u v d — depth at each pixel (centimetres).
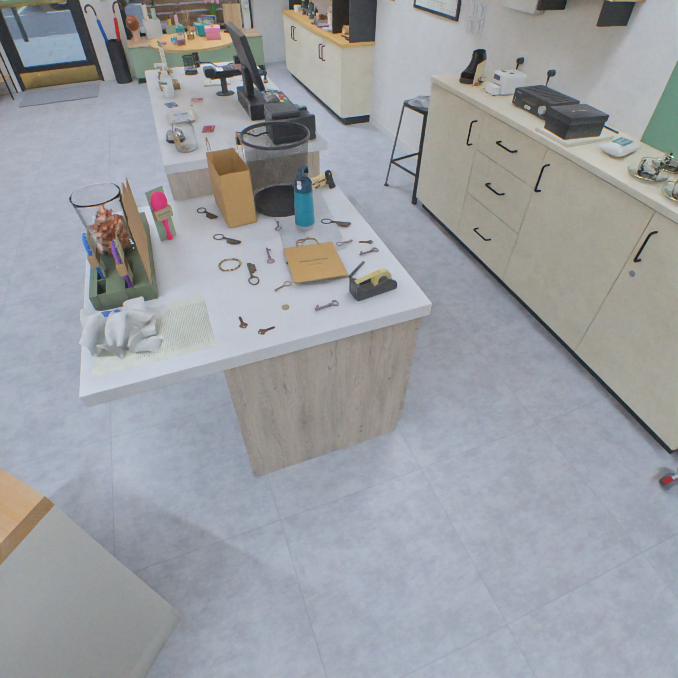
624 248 170.8
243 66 200.3
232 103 222.3
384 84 401.3
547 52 226.9
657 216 154.7
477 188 248.9
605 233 177.3
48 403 197.9
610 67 196.7
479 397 201.8
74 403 198.1
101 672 104.7
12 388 203.8
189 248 156.4
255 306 134.4
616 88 196.9
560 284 208.1
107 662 105.9
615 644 133.1
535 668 129.1
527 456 180.4
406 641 134.5
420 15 321.8
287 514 163.2
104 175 362.6
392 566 150.3
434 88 262.1
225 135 191.5
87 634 95.0
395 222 309.5
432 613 140.1
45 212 319.8
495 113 217.5
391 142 411.6
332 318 130.7
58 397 200.4
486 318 239.6
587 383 207.7
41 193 341.0
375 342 141.3
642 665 128.9
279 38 601.1
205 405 198.0
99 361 118.2
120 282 133.1
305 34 466.8
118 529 158.4
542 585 145.7
